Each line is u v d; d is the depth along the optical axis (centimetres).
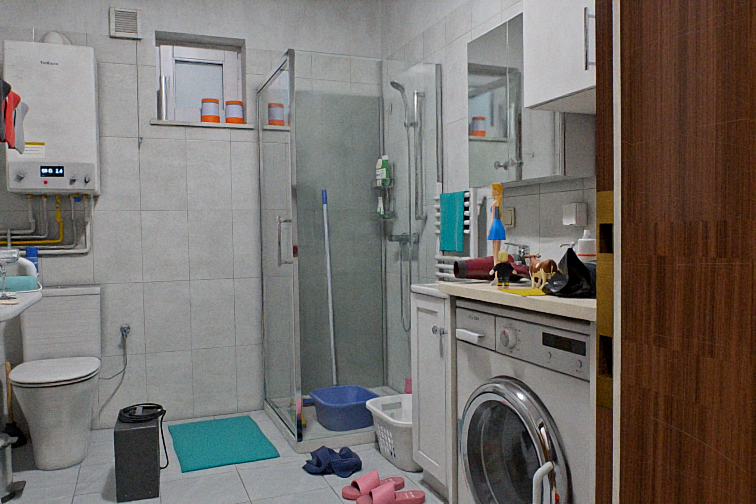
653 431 52.5
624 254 55.2
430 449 235.7
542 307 136.2
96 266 321.8
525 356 150.0
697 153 47.6
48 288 303.5
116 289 325.9
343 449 273.9
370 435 298.4
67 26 312.4
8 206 305.0
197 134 339.4
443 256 290.9
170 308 336.9
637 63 53.0
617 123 54.9
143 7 326.2
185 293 339.8
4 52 277.4
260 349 357.1
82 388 266.2
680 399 49.8
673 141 49.7
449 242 280.2
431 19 315.4
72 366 273.6
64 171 288.0
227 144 345.9
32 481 255.7
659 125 51.0
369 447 292.9
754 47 43.3
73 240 315.2
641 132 52.8
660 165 51.0
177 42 348.6
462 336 173.8
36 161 283.9
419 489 244.0
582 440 131.9
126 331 321.4
